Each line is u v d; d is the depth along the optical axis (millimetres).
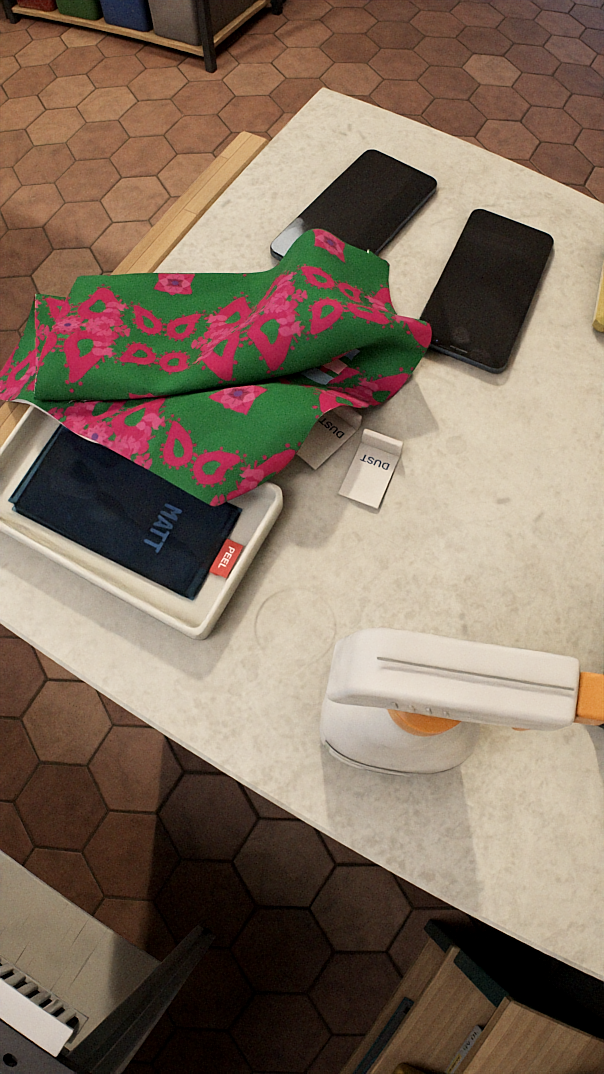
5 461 512
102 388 497
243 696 466
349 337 492
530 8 2062
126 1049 587
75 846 1291
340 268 534
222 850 1286
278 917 1243
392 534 499
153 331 534
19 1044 478
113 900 1258
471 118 1861
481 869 426
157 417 483
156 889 1264
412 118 1862
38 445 524
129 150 1849
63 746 1353
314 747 454
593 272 567
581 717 242
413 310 557
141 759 1343
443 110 1873
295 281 509
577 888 419
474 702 242
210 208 597
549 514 500
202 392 493
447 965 948
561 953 406
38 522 502
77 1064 505
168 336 536
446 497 506
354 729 353
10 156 1867
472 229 573
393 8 2052
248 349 494
